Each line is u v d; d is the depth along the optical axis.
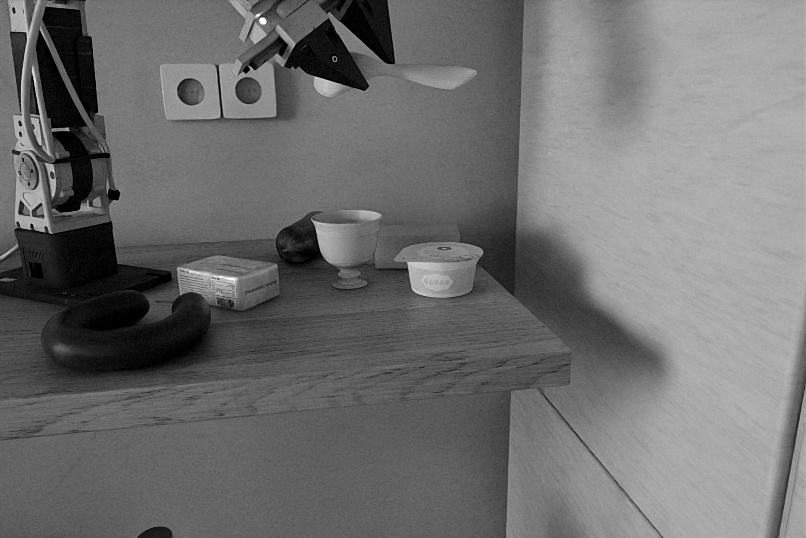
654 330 0.629
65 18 0.678
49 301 0.712
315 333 0.611
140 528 1.113
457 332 0.607
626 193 0.666
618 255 0.691
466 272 0.703
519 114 1.025
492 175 1.045
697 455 0.571
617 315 0.701
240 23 0.919
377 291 0.735
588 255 0.763
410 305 0.685
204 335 0.586
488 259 1.085
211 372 0.531
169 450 1.082
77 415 0.502
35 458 1.046
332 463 1.142
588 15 0.724
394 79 0.977
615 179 0.687
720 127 0.513
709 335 0.544
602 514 0.770
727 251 0.514
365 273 0.807
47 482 1.061
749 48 0.475
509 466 1.125
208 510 1.126
